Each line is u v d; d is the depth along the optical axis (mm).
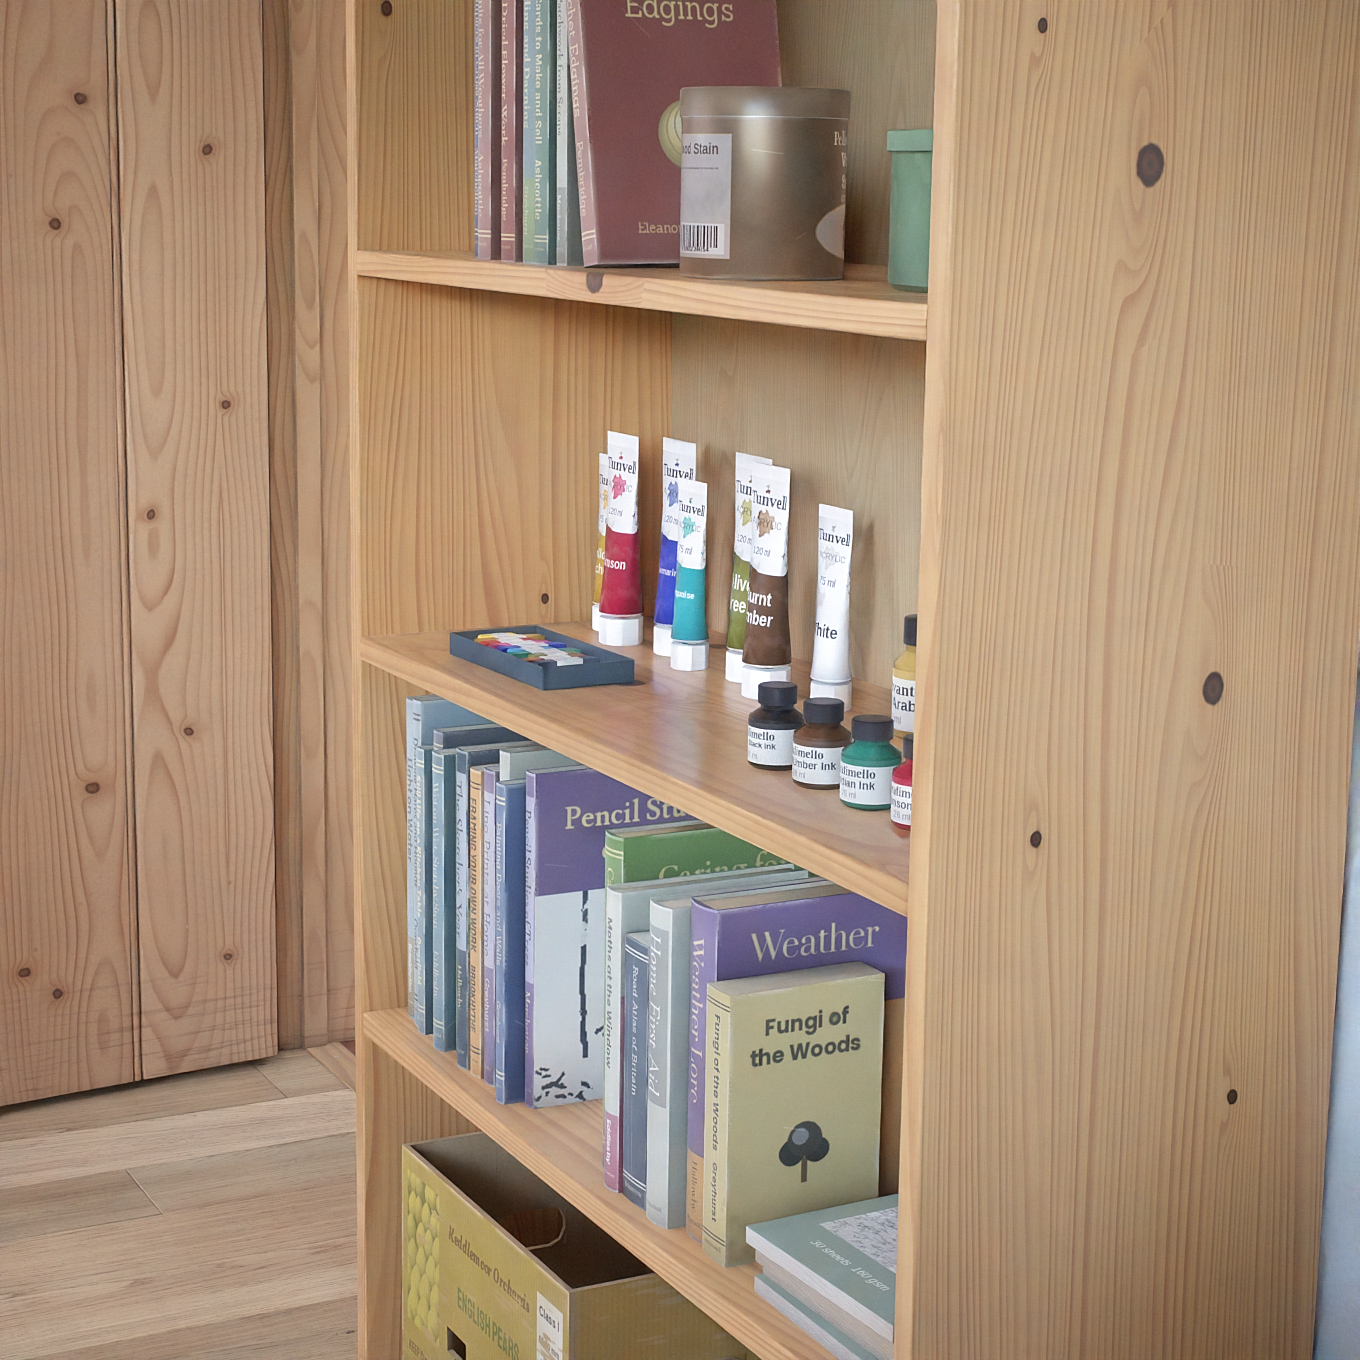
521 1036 2054
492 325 2221
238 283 3272
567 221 1870
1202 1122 1573
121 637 3265
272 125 3309
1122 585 1475
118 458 3225
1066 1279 1546
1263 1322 1626
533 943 2024
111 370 3200
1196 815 1529
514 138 1915
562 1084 2057
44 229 3125
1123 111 1418
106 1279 2807
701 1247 1791
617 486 2180
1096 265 1428
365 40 2126
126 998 3351
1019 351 1415
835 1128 1780
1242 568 1512
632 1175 1863
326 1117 3294
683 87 1853
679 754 1784
